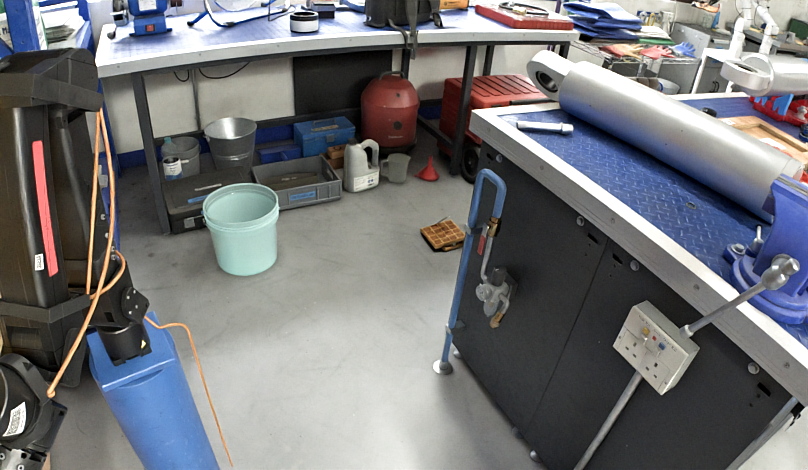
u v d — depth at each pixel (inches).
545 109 54.16
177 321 71.90
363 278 83.26
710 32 149.25
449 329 64.02
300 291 79.56
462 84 100.54
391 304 78.81
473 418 62.76
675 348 33.24
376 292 80.77
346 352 70.27
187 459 28.57
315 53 81.90
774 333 27.39
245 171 99.69
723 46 154.21
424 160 118.61
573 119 52.91
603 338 42.51
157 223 91.16
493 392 61.89
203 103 107.69
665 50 108.70
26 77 12.79
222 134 108.05
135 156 106.87
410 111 111.25
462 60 132.15
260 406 61.67
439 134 113.58
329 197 100.18
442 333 74.59
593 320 43.27
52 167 16.83
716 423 32.64
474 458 58.01
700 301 31.83
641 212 38.04
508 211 51.36
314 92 117.24
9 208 14.09
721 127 39.79
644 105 44.36
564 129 48.30
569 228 43.72
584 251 42.60
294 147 113.95
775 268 24.11
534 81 57.07
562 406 49.68
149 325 25.86
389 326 74.98
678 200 40.33
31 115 13.92
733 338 29.77
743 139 38.29
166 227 87.56
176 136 104.99
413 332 74.35
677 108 42.59
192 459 29.00
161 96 102.13
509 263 53.20
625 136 47.04
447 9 107.68
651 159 46.61
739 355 30.21
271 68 110.38
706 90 163.97
